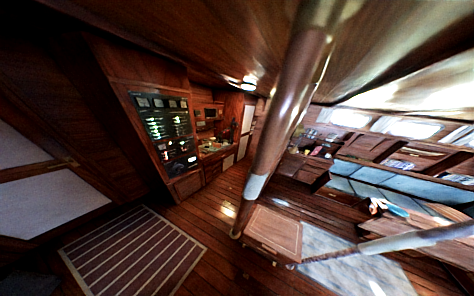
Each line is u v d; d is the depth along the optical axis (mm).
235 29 357
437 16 227
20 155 778
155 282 934
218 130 2310
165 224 1351
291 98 308
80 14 364
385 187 2071
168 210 1518
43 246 1049
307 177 2301
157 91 773
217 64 703
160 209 1517
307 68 265
